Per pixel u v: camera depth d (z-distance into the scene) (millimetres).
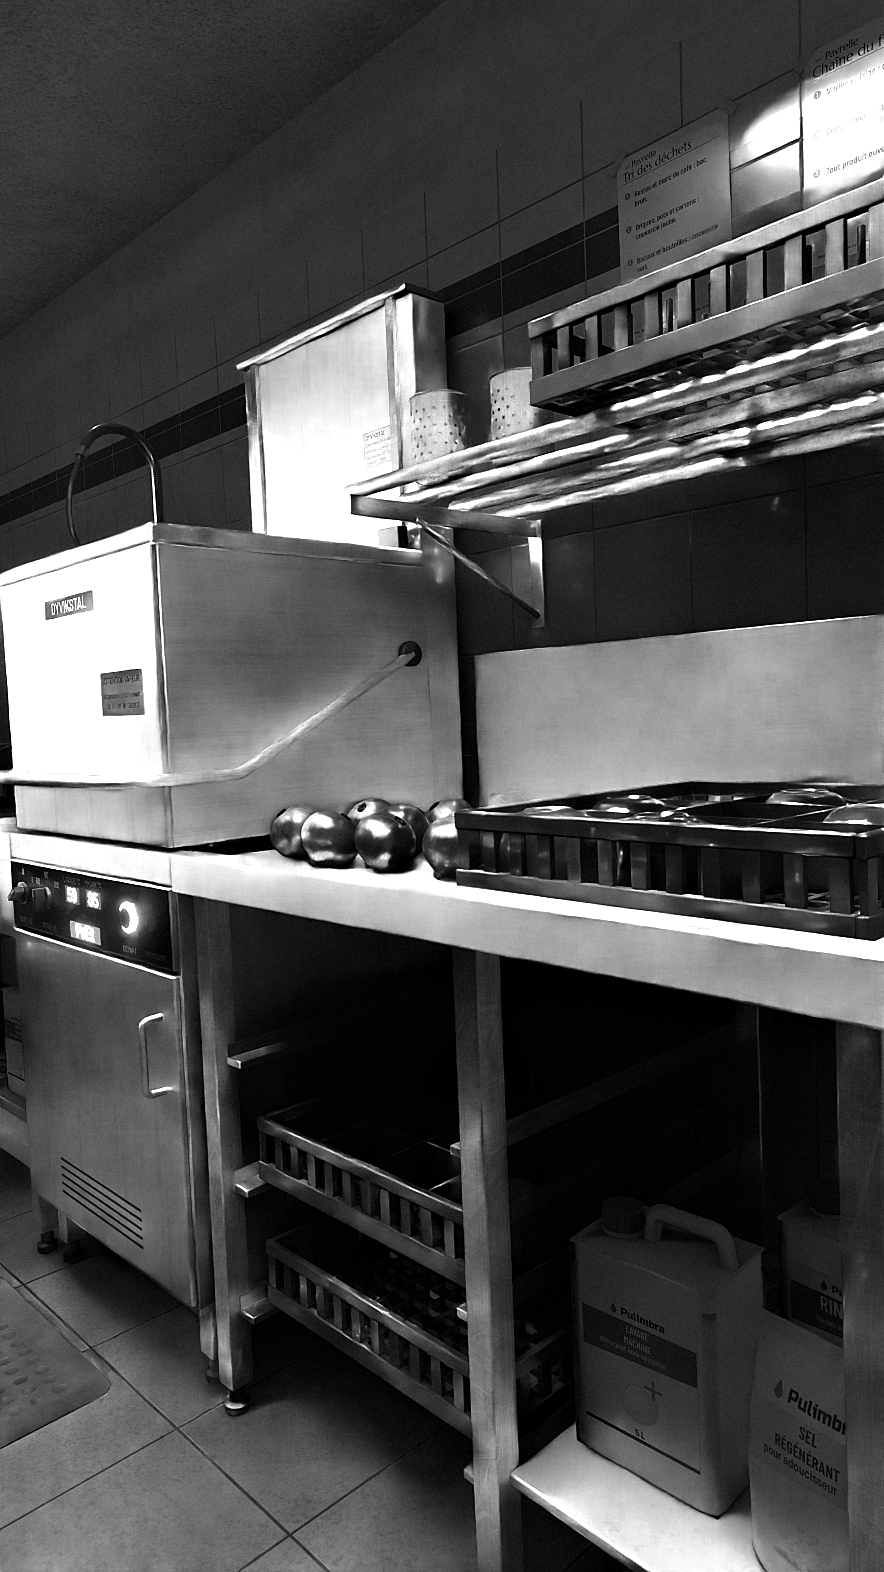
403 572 1954
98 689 1760
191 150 2499
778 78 1548
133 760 1688
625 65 1736
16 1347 1833
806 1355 1042
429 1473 1499
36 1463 1556
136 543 1628
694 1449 1139
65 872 1886
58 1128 1994
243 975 1707
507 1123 1259
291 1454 1549
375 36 2111
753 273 1060
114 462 3122
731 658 1644
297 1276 1670
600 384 1211
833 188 1499
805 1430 1017
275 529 2344
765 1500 1051
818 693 1544
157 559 1608
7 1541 1412
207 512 2769
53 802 1928
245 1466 1529
